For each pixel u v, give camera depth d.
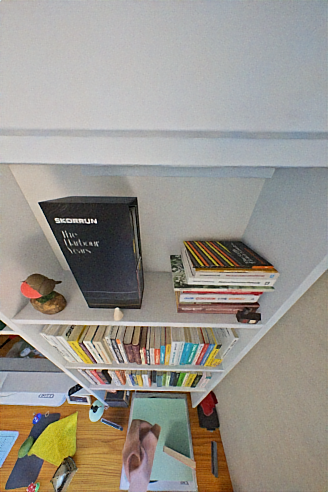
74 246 0.230
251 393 0.553
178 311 0.320
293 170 0.239
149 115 0.098
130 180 0.308
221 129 0.102
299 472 0.362
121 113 0.098
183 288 0.263
